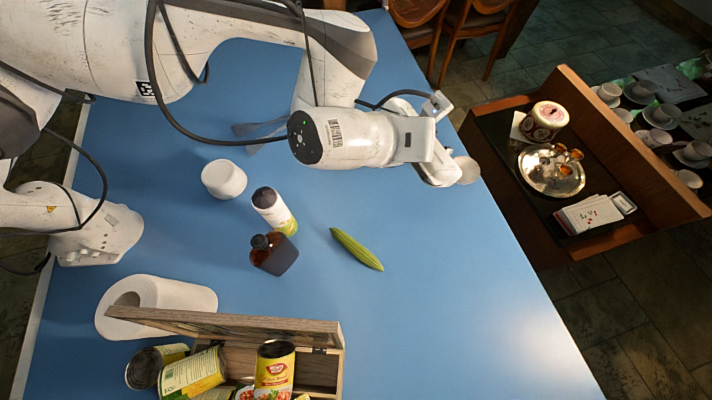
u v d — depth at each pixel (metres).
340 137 0.310
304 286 0.673
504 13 1.651
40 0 0.226
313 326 0.353
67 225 0.571
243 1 0.258
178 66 0.280
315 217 0.757
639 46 2.222
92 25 0.241
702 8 2.255
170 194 0.789
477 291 0.669
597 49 2.202
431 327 0.632
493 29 1.689
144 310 0.362
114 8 0.248
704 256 1.431
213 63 1.048
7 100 0.254
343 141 0.313
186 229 0.740
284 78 1.011
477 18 1.621
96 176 0.816
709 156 1.035
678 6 2.376
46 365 0.596
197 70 0.302
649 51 2.193
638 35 2.288
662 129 1.154
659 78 1.305
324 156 0.313
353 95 0.365
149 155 0.851
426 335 0.625
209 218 0.755
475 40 2.252
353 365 0.597
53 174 1.650
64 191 0.561
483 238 0.731
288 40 0.300
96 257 0.695
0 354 1.219
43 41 0.233
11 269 0.502
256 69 1.033
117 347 0.612
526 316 0.643
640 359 1.218
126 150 0.860
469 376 0.589
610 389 1.166
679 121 1.194
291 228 0.697
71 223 0.575
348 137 0.316
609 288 1.356
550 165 1.086
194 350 0.552
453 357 0.605
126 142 0.874
